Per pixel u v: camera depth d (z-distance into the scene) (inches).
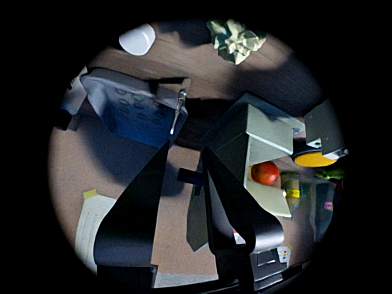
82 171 11.54
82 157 11.73
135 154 13.39
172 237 13.04
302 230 18.77
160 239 12.66
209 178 3.89
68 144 11.45
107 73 5.78
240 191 3.13
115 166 12.59
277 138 6.73
